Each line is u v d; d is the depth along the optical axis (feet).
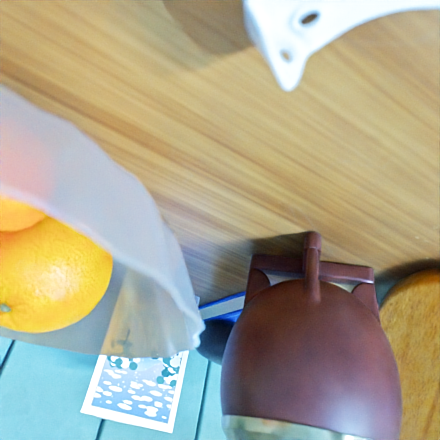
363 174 0.568
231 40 0.423
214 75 0.467
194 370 1.304
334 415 0.535
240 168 0.609
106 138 0.606
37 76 0.521
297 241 0.772
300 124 0.508
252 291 0.799
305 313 0.623
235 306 1.077
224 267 0.946
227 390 0.637
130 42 0.449
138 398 0.950
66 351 1.125
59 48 0.475
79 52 0.475
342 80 0.440
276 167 0.591
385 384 0.578
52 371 1.086
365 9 0.343
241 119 0.520
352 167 0.560
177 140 0.580
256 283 0.809
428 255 0.727
